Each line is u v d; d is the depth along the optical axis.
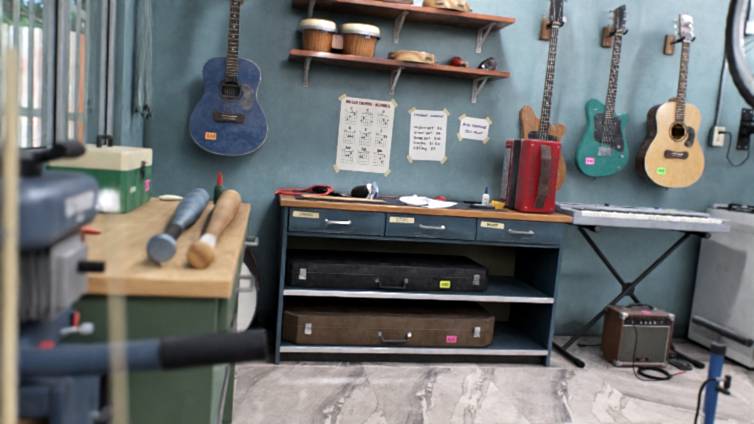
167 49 3.106
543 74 3.483
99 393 0.878
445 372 2.951
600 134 3.462
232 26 2.984
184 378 0.982
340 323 2.933
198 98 3.163
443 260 3.256
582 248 3.668
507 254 3.566
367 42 3.070
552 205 3.042
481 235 2.956
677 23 3.591
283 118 3.254
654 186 3.702
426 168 3.431
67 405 0.673
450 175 3.461
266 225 3.310
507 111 3.473
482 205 3.029
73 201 0.684
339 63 3.172
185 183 3.206
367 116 3.332
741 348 3.368
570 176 3.594
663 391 2.927
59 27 1.939
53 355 0.644
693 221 3.259
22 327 0.695
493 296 3.030
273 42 3.195
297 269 2.894
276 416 2.345
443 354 3.072
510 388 2.813
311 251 3.215
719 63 3.674
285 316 2.941
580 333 3.359
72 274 0.697
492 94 3.444
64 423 0.668
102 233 1.275
